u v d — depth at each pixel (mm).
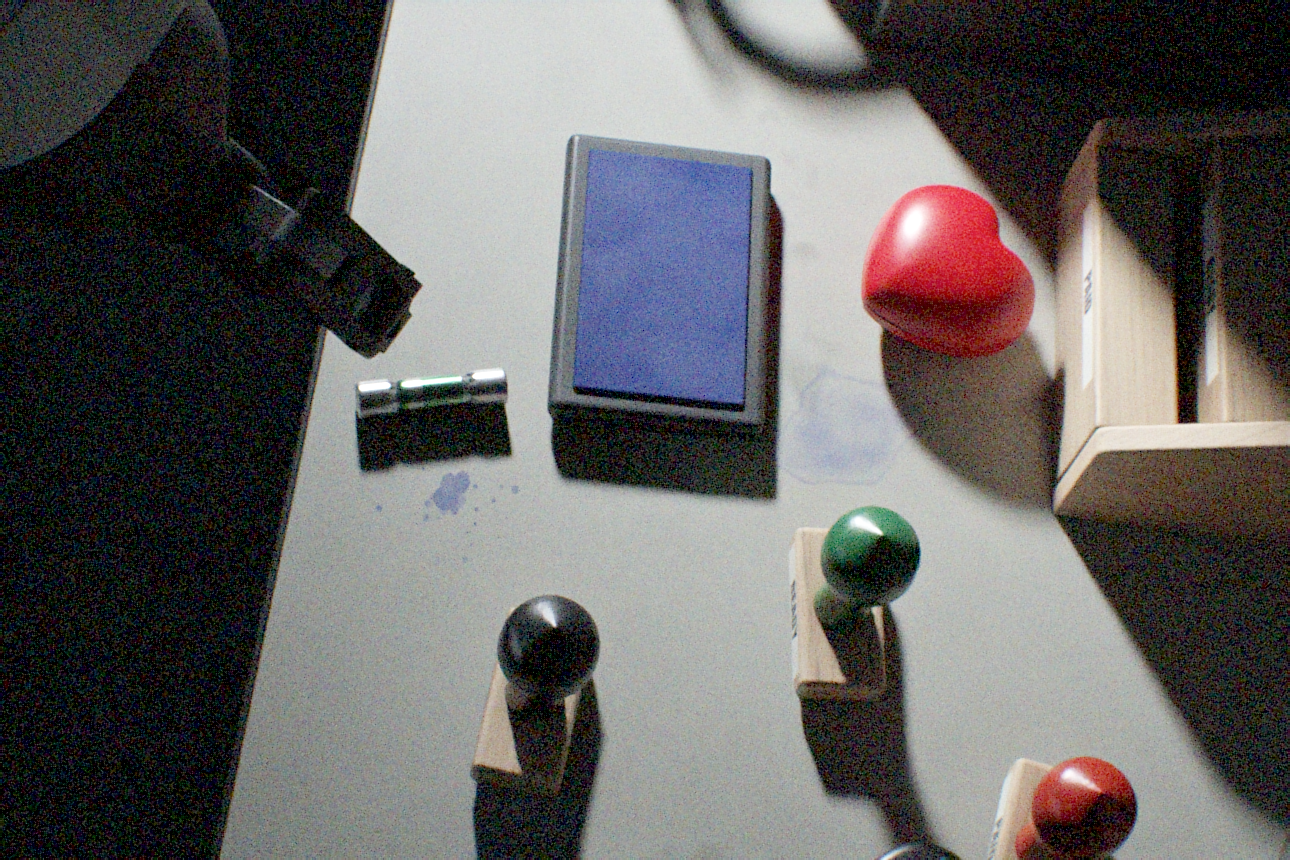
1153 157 909
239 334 1908
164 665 1781
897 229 897
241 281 663
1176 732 865
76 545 1812
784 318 916
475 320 897
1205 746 864
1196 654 879
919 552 802
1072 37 957
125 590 1802
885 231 900
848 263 931
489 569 855
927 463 898
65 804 1726
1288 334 864
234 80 2009
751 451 890
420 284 668
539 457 876
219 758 1757
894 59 976
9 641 1773
